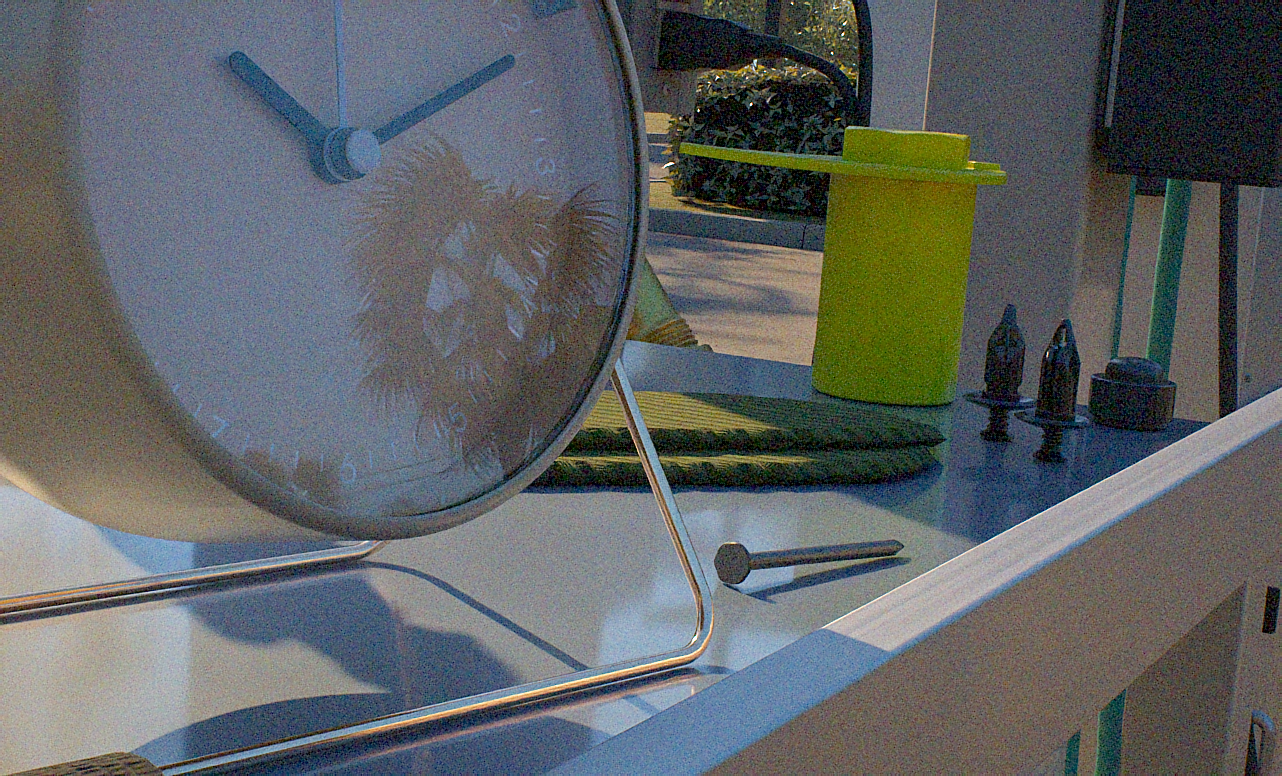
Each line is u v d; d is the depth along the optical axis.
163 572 0.348
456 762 0.266
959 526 0.439
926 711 0.271
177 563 0.355
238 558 0.361
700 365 0.654
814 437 0.486
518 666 0.310
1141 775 0.600
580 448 0.463
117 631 0.312
